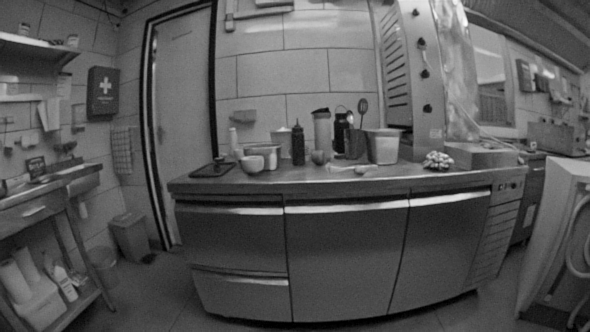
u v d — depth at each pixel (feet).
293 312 2.877
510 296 2.324
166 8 4.272
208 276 2.863
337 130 3.984
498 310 2.185
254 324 3.253
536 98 3.972
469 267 2.620
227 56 4.500
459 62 2.653
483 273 2.815
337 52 4.362
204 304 2.977
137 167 5.105
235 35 4.393
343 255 2.639
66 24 2.274
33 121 1.998
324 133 3.414
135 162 5.084
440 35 2.670
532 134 3.673
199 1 4.220
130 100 4.780
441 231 2.521
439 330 2.445
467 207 2.442
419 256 2.602
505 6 2.855
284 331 3.101
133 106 4.806
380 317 3.195
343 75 4.449
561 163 1.774
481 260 2.618
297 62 4.453
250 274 2.773
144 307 3.133
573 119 3.760
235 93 4.637
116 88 4.523
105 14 3.536
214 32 4.379
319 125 3.404
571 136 2.108
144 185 5.184
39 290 1.239
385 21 3.392
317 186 2.454
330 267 2.682
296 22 4.280
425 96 2.892
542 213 2.354
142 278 4.078
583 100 3.381
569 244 1.137
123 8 4.194
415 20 2.669
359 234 2.576
